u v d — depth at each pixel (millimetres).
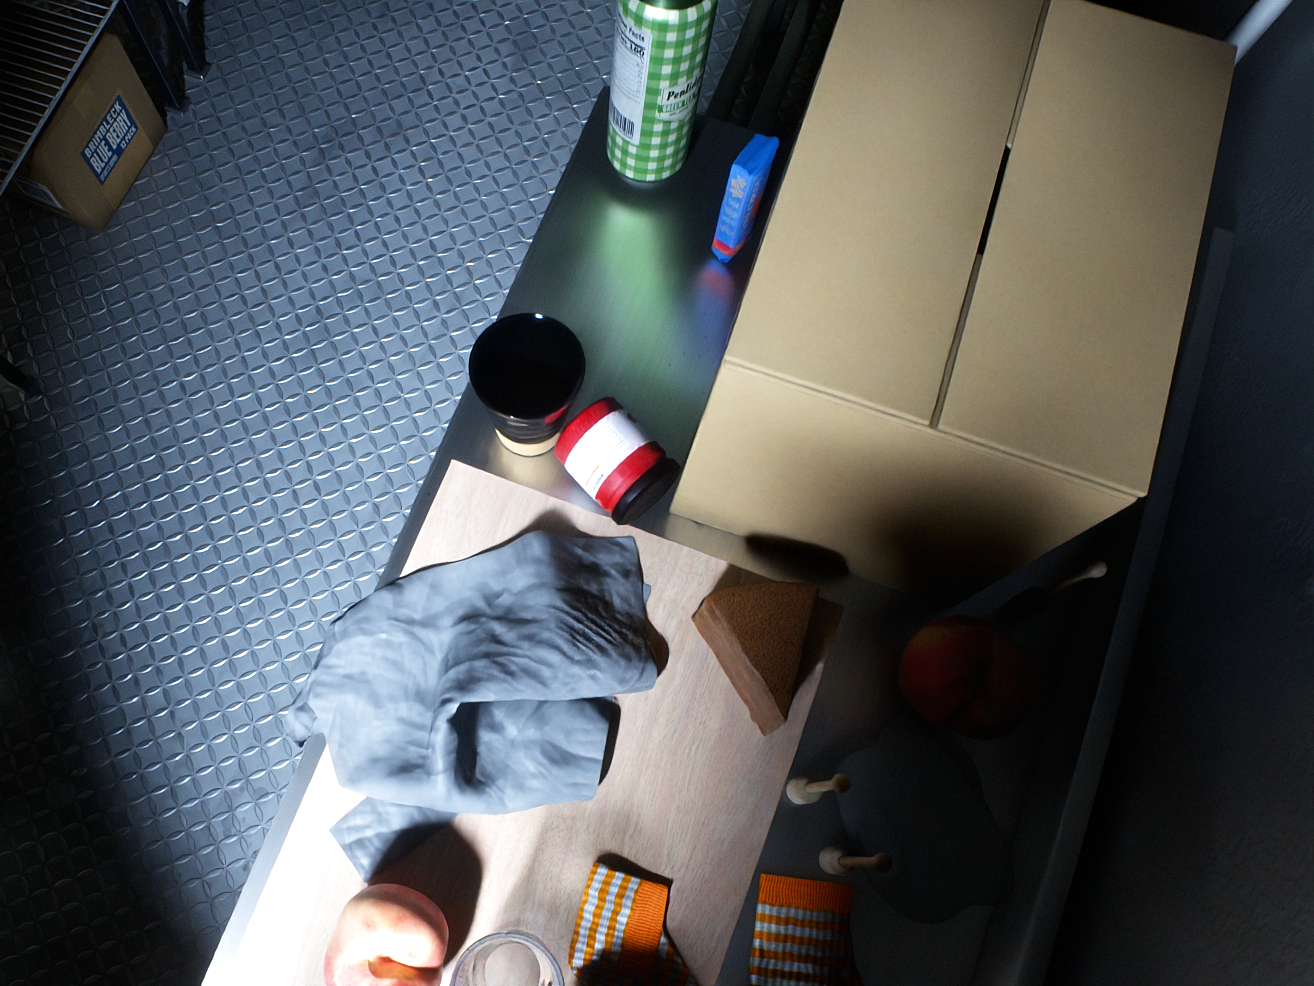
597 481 686
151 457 1690
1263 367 627
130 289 1766
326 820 689
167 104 1840
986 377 486
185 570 1643
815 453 556
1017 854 657
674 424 748
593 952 652
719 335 763
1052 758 659
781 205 511
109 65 1625
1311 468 539
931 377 487
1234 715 528
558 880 675
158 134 1821
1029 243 502
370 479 1668
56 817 1558
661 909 663
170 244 1784
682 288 773
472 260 1756
